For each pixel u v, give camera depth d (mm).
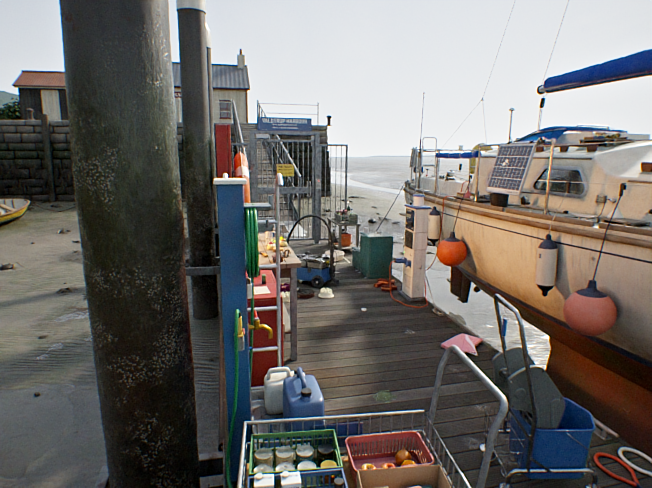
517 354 2274
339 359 3723
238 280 2076
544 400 2093
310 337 4167
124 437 1877
